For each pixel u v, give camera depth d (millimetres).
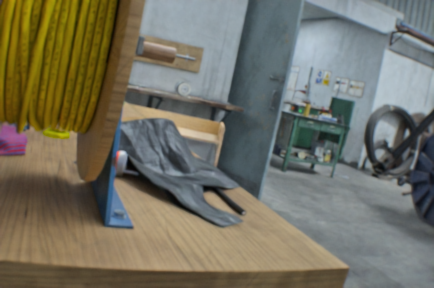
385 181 6609
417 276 2631
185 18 3393
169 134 755
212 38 3514
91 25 356
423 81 7483
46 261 329
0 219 385
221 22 3508
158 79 3437
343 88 7957
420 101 7565
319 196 4566
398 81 7229
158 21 3323
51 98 381
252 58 3634
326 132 6289
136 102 3418
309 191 4720
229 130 3828
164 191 565
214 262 402
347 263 2694
